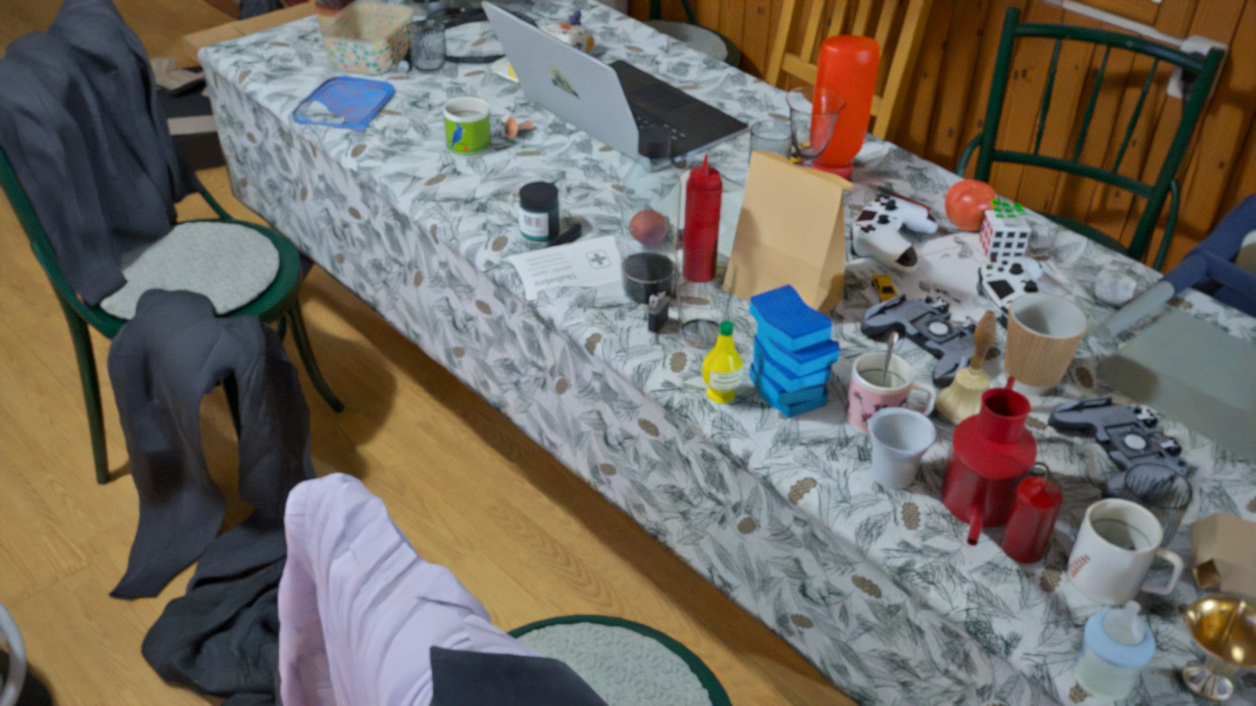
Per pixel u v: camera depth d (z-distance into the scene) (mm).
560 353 1835
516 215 2003
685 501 1731
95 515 2485
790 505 1535
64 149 2108
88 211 2199
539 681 1076
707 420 1611
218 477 2577
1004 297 1775
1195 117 2327
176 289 2286
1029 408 1439
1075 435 1603
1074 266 1915
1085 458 1569
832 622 1571
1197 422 1626
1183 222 2613
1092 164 2711
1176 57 2317
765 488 1564
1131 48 2361
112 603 2307
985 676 1384
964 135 2925
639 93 2323
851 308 1817
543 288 1832
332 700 1550
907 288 1860
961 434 1463
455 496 2547
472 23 2599
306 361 2621
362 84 2355
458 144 2126
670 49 2510
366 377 2846
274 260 2372
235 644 2100
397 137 2201
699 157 2165
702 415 1618
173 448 2337
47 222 2146
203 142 3514
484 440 2684
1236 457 1576
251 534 2445
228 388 2324
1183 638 1343
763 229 1769
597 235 1959
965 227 1967
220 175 3554
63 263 2197
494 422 2731
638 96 2313
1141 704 1270
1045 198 2836
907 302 1779
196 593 2273
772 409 1632
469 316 2020
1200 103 2312
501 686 1061
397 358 2904
